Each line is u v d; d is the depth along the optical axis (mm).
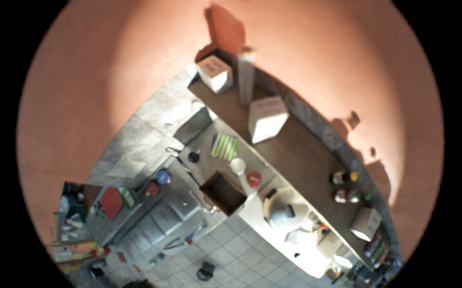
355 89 256
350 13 105
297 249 837
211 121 1255
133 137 661
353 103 294
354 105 294
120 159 667
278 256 1505
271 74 531
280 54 404
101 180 599
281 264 1442
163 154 1034
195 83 724
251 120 477
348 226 411
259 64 536
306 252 810
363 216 366
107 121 451
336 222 434
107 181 656
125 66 363
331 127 455
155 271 1467
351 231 396
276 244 883
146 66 442
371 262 230
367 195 311
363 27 106
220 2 339
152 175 1084
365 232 295
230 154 1152
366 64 173
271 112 387
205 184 926
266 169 1093
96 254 762
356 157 407
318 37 238
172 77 598
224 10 373
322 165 530
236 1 300
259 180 999
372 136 282
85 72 228
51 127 173
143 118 637
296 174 534
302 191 508
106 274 1196
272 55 437
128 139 636
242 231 1709
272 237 910
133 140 675
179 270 1501
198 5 353
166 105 710
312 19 203
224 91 687
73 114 266
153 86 550
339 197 412
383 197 309
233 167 1049
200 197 1086
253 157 1133
